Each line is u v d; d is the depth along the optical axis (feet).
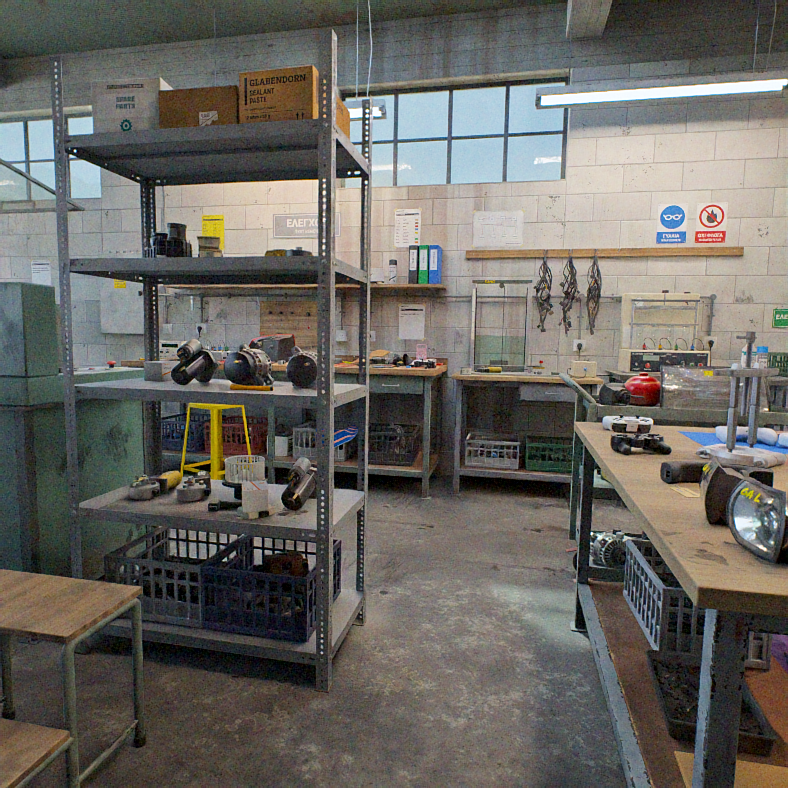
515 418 14.180
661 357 12.012
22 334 6.032
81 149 6.004
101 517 5.981
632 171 13.062
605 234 13.317
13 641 6.420
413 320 14.472
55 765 4.596
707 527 3.007
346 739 4.957
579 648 6.501
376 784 4.464
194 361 6.280
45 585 4.723
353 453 14.047
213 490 6.784
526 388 12.237
